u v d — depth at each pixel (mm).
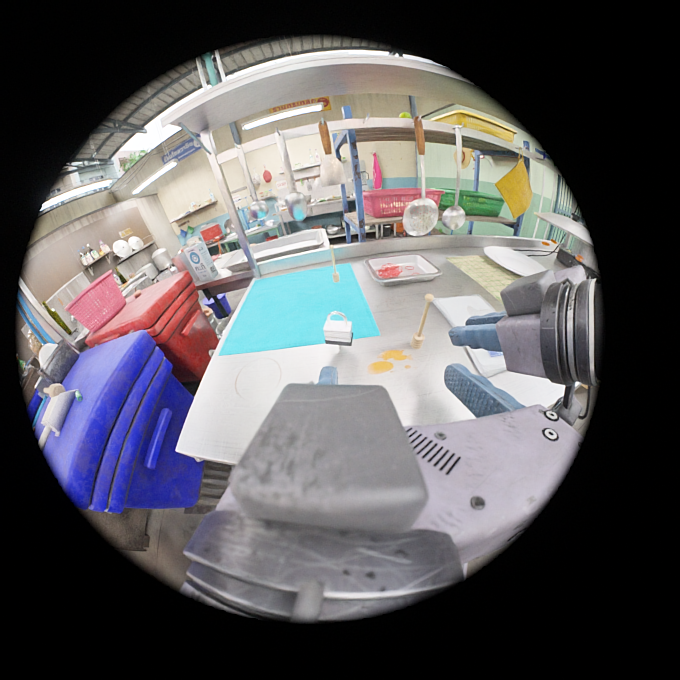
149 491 256
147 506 231
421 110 1657
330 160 376
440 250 561
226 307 2028
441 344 281
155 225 2823
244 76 146
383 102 1697
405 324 336
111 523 299
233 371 341
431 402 216
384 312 376
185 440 242
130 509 467
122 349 329
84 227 1337
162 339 556
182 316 671
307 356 332
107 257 1853
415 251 583
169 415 394
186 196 2894
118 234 2002
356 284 482
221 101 207
